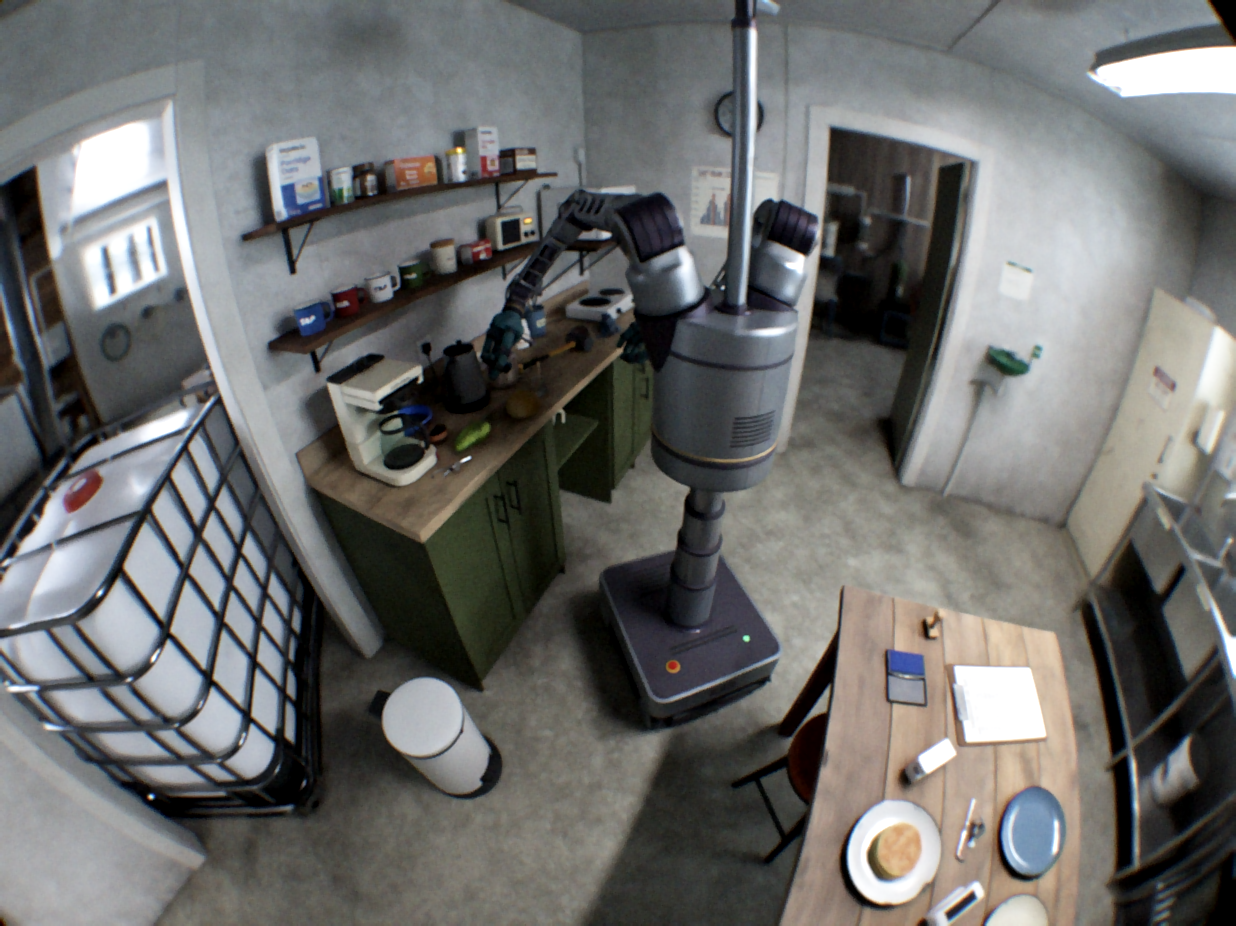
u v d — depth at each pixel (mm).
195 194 723
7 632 328
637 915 970
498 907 981
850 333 5057
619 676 1728
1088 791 810
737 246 897
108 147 1404
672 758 1433
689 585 1463
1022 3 505
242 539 1285
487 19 1387
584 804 1300
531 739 1504
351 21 890
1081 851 612
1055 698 686
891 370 4172
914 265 4573
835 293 4739
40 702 454
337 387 1156
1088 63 545
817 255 2247
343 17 857
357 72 1018
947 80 1348
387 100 1177
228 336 960
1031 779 551
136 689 620
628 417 2522
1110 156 966
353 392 1128
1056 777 522
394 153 1303
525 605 1824
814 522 2414
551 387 1778
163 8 336
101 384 3367
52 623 416
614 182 2497
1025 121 1218
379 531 1273
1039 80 977
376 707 1179
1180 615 703
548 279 2480
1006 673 791
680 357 975
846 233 4801
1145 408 1266
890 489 2615
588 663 1781
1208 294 729
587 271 2881
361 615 1672
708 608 1556
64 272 2394
